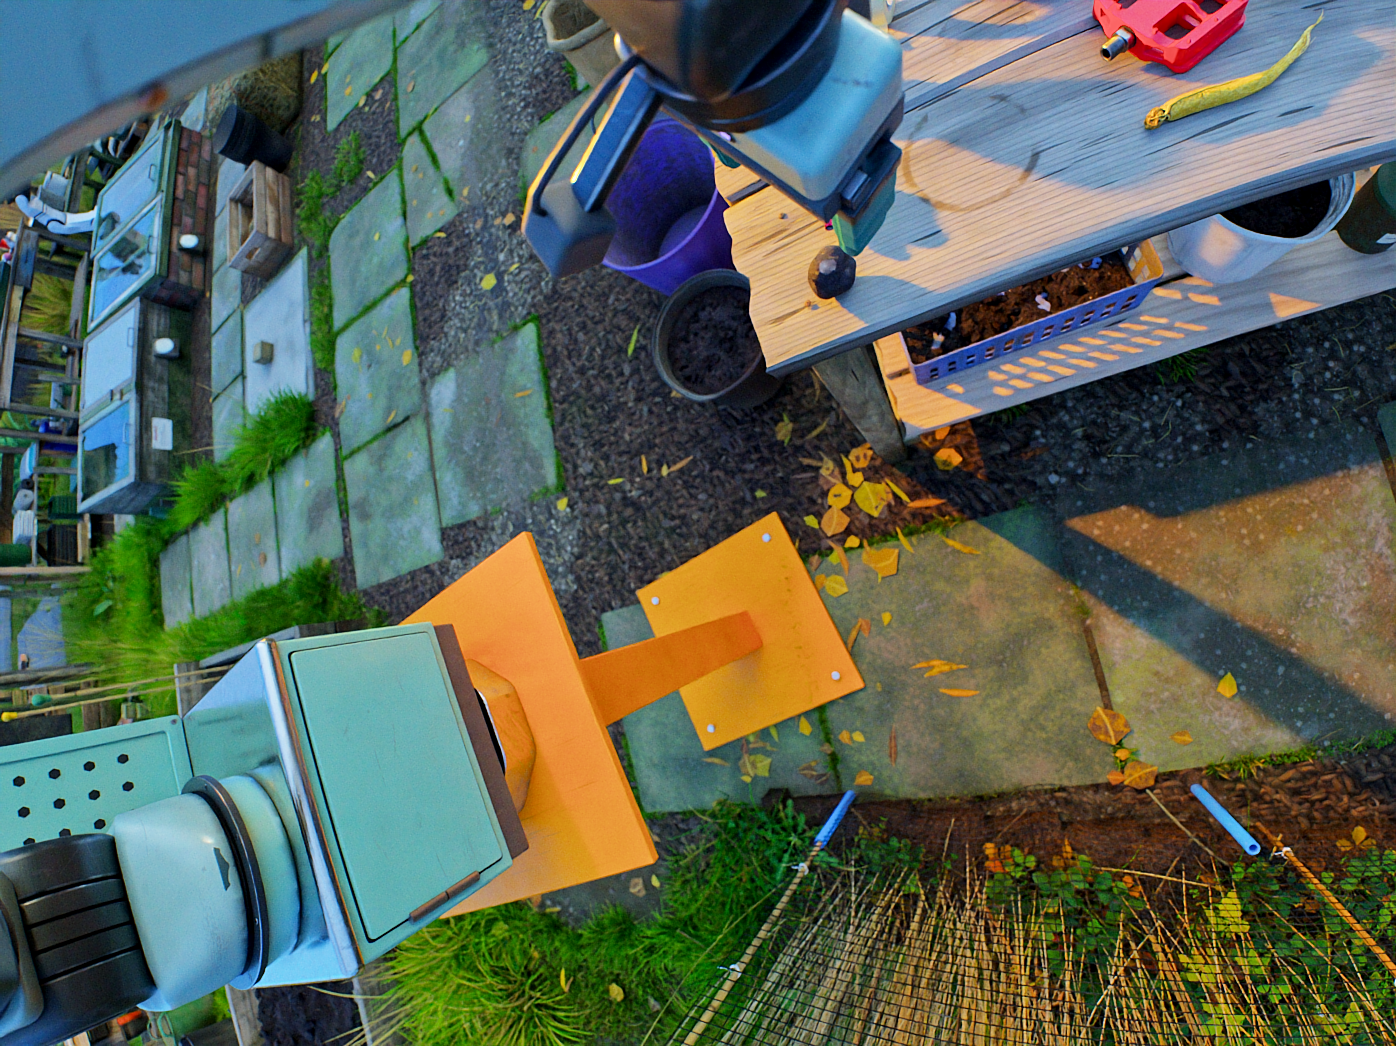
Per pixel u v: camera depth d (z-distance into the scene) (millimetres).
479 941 1702
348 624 2032
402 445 2039
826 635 1260
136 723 416
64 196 4055
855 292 462
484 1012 1633
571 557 1634
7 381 3377
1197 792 910
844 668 1238
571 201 170
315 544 2312
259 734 373
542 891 548
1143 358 814
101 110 50
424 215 2054
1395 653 791
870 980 1038
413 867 390
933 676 1162
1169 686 963
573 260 179
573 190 171
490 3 1961
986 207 414
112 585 3604
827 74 152
